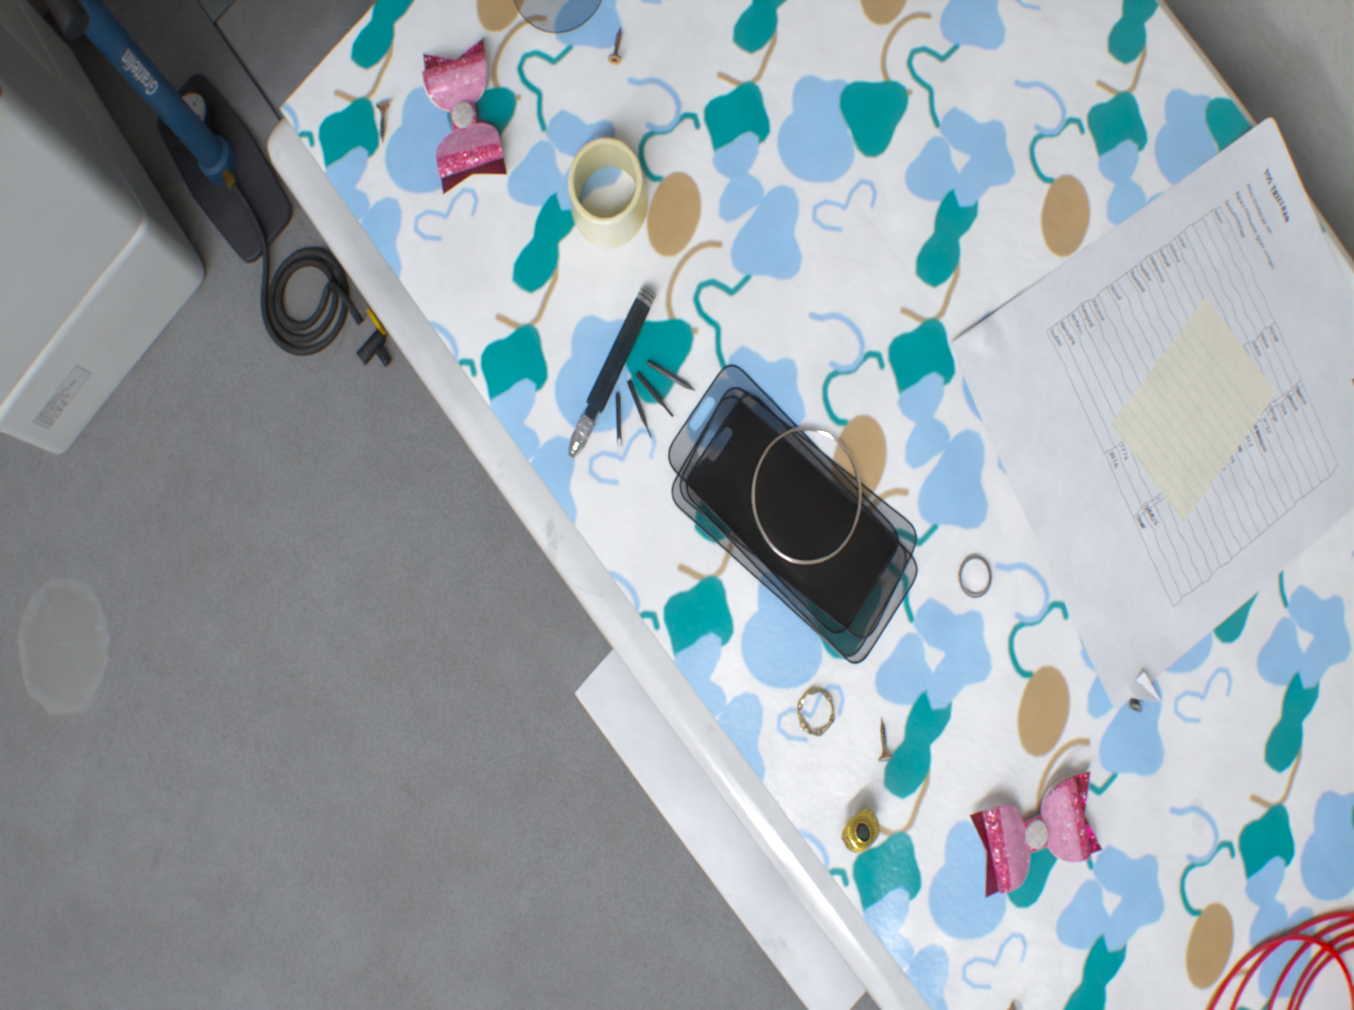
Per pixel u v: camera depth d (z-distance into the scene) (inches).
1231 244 31.88
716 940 62.84
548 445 31.36
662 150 32.09
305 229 66.36
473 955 62.73
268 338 65.79
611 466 31.31
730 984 62.62
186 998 62.38
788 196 31.98
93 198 52.23
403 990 62.53
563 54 32.35
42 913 62.72
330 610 64.40
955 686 30.80
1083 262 31.81
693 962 62.73
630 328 31.18
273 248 66.27
